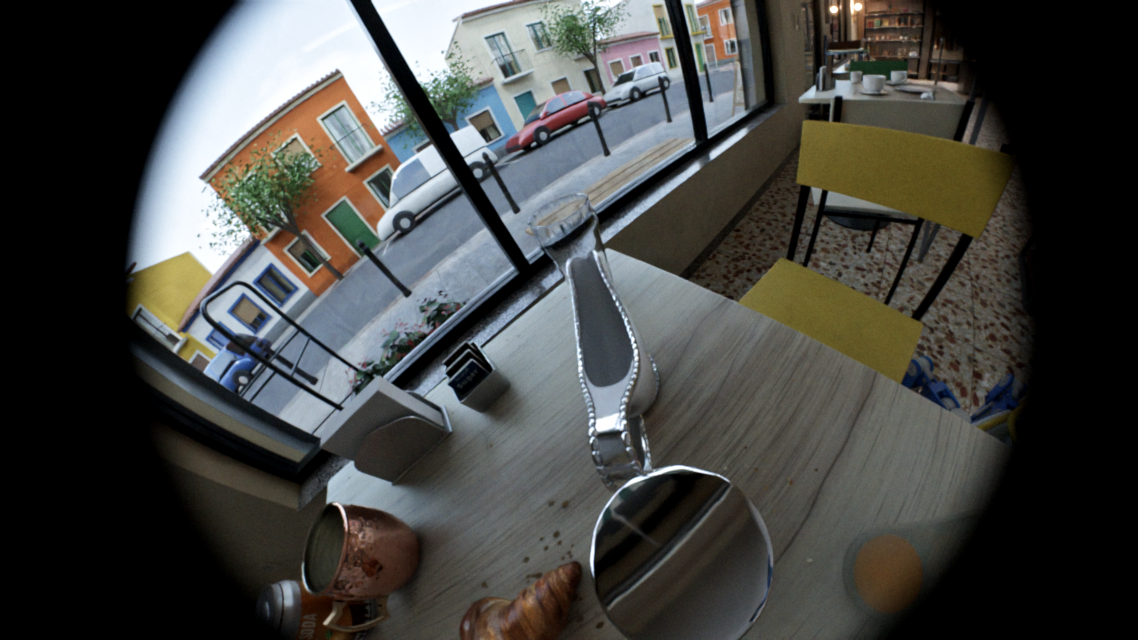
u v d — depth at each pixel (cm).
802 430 16.4
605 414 13.1
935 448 9.9
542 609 11.7
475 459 26.0
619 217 93.3
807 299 51.0
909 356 31.7
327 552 14.5
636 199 99.3
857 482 11.9
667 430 21.5
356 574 12.0
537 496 21.0
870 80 58.8
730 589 5.4
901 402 13.3
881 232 97.1
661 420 22.3
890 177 29.7
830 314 45.9
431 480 25.5
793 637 7.4
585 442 23.5
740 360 23.1
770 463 16.0
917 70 252.4
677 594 6.0
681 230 111.9
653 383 18.6
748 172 134.6
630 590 6.6
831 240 109.5
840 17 215.1
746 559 5.9
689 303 30.6
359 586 11.8
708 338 26.3
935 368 51.5
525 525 19.3
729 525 7.1
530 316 40.8
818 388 17.9
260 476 43.9
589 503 19.2
